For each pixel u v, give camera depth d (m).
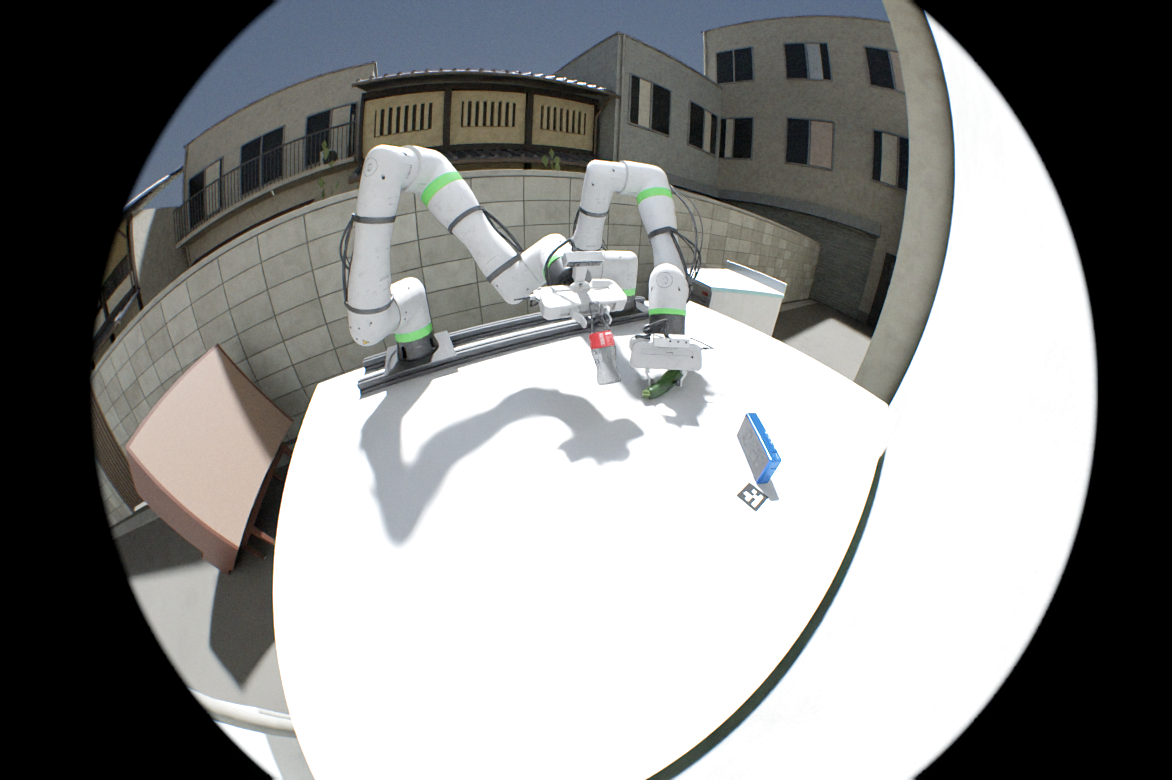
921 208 0.606
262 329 1.044
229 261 0.651
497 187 1.643
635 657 0.270
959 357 0.329
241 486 0.600
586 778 0.113
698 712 0.189
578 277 0.599
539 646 0.279
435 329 1.940
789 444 0.616
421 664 0.221
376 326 0.587
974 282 0.258
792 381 0.878
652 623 0.312
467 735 0.148
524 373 0.848
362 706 0.127
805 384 0.866
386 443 0.569
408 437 0.594
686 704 0.203
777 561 0.373
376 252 0.483
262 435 0.863
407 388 0.761
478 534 0.421
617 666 0.259
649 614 0.324
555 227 2.061
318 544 0.323
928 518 0.233
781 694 0.228
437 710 0.169
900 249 0.836
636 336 0.765
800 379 0.893
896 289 0.947
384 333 0.630
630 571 0.384
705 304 2.023
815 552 0.371
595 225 0.902
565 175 1.833
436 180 0.517
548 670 0.251
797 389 0.835
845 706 0.093
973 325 0.262
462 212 0.578
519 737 0.161
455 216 0.578
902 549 0.263
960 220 0.330
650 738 0.165
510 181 1.666
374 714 0.125
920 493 0.313
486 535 0.421
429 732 0.135
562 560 0.397
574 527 0.449
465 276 1.877
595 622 0.315
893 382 1.105
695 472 0.554
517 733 0.166
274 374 1.222
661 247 0.807
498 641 0.278
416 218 1.458
